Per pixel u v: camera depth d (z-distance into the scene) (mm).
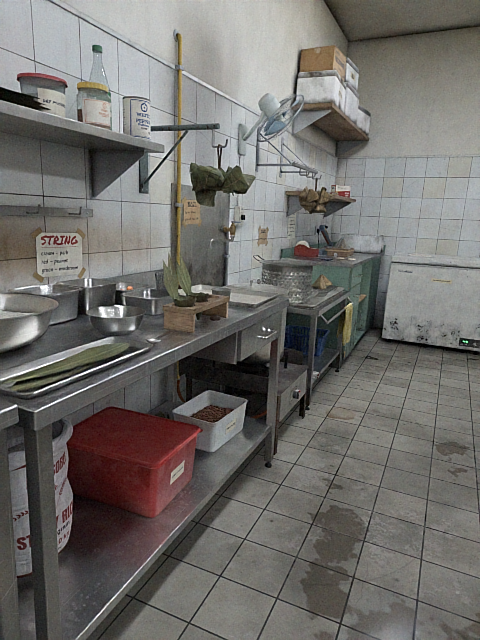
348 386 3333
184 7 2127
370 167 4894
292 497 1993
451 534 1809
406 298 4388
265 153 3198
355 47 4737
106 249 1860
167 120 2119
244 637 1333
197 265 2534
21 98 1184
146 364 1112
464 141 4503
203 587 1500
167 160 2160
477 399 3200
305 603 1457
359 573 1589
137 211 2007
